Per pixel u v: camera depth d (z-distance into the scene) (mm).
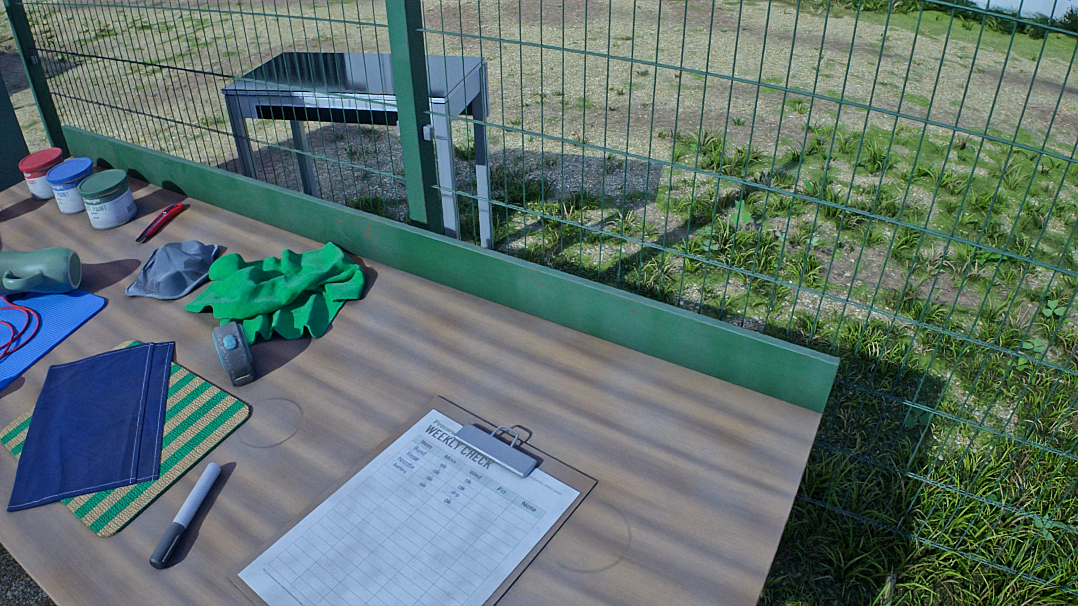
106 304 1000
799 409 815
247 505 705
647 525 688
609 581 637
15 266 954
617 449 771
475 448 760
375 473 739
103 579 621
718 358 843
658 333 870
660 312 851
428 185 1737
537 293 940
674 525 687
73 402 816
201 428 789
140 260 1100
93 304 993
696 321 830
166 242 1145
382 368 883
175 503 703
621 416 812
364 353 907
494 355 902
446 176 2154
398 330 945
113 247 1137
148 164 1300
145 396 828
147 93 4507
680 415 812
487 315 970
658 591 627
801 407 817
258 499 712
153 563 628
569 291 909
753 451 764
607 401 833
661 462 755
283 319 951
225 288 993
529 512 698
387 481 730
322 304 988
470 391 849
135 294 1008
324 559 650
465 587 628
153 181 1324
